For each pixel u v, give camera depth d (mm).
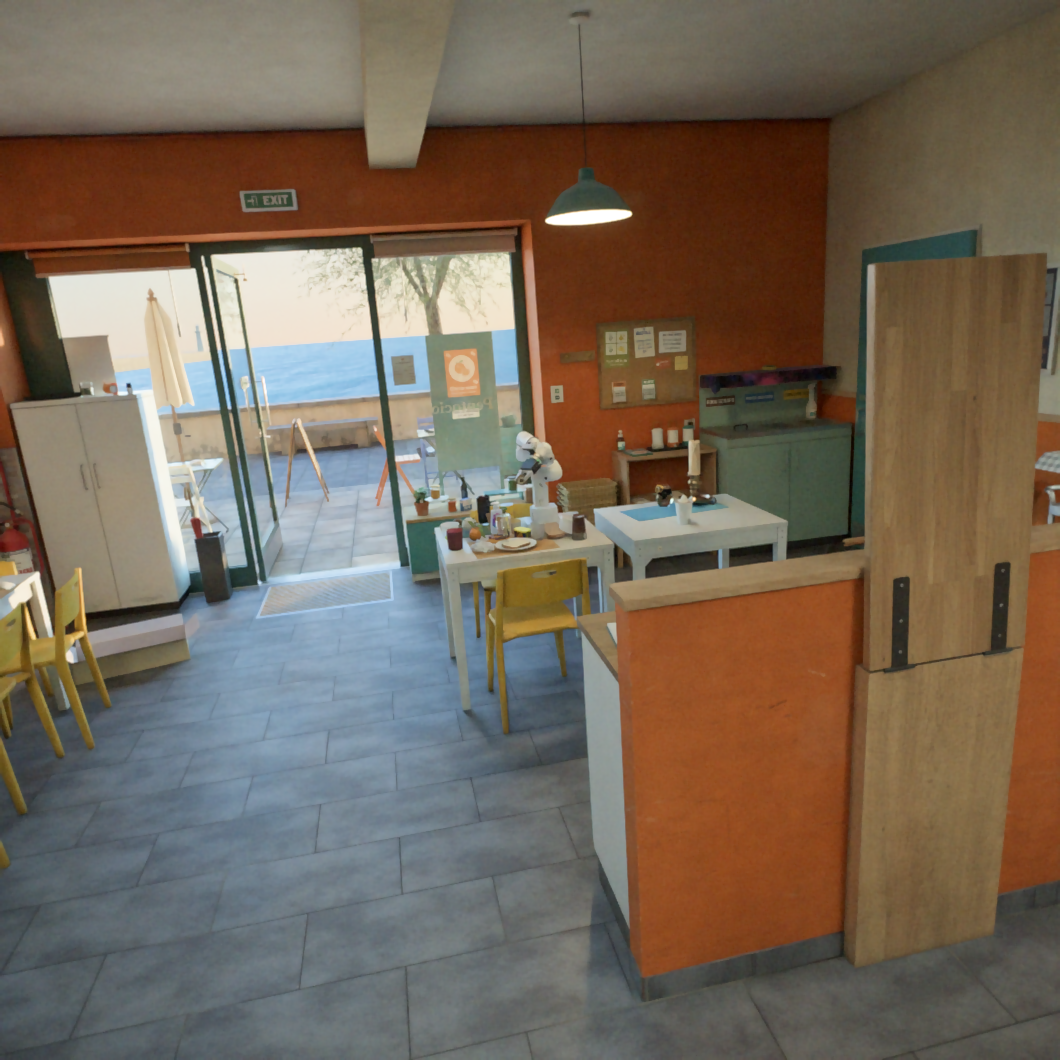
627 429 5714
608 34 3570
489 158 5063
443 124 4903
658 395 5686
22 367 5127
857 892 2022
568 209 3378
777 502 5568
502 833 2746
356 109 4451
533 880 2502
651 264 5451
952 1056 1823
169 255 5140
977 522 1827
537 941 2252
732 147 5368
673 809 1903
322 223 4953
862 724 1906
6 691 3177
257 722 3688
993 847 2077
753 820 1962
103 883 2635
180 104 4134
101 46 3290
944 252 4458
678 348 5628
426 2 2520
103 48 3313
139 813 3023
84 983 2218
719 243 5514
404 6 2538
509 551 3570
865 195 5173
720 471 5541
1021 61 3864
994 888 2116
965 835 2045
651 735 1837
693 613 1780
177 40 3284
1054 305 3821
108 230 4718
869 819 1963
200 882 2605
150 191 4713
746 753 1907
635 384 5629
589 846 2645
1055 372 3885
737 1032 1923
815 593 1834
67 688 3456
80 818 3018
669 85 4423
